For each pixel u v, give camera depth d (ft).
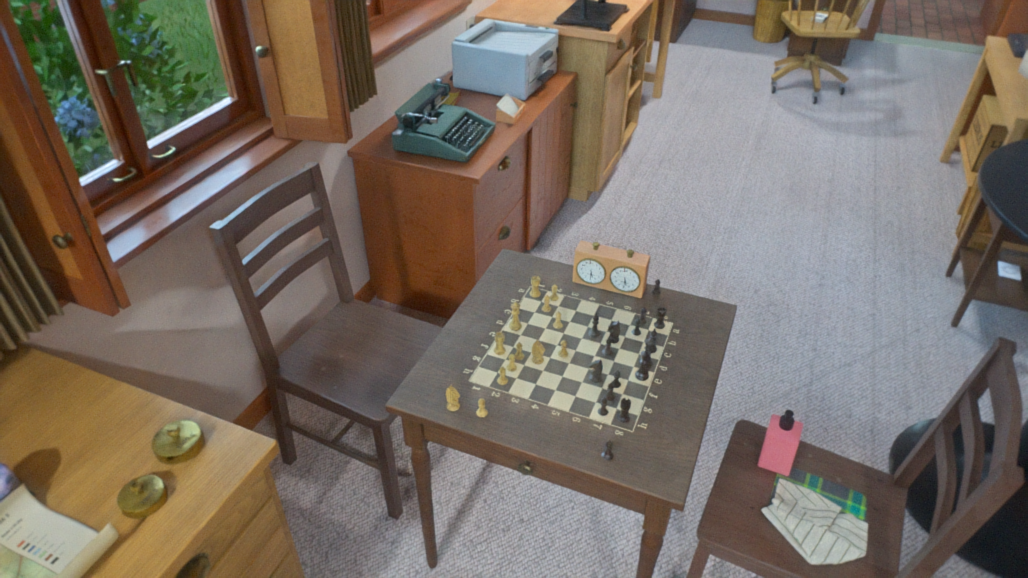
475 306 6.338
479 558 6.972
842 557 5.285
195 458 4.342
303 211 8.252
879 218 11.920
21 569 3.740
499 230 9.540
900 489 5.821
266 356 6.776
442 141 8.419
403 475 7.761
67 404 4.694
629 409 5.362
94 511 4.040
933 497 7.397
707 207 12.197
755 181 12.916
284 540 5.038
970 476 4.487
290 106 7.406
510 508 7.427
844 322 9.791
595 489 5.148
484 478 7.730
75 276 5.190
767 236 11.486
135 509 3.961
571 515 7.360
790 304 10.104
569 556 6.989
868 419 8.391
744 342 9.468
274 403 7.221
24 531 3.931
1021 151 6.263
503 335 5.753
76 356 5.834
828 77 16.914
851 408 8.530
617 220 11.868
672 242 11.349
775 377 8.948
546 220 11.271
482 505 7.457
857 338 9.528
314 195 7.019
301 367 6.965
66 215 4.734
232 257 6.160
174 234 6.505
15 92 4.199
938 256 11.042
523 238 10.606
